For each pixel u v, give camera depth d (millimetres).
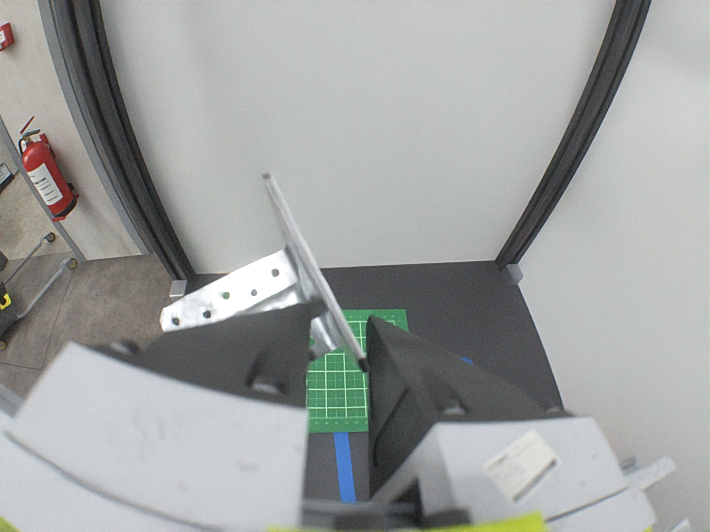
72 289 1337
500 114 311
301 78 264
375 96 288
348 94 284
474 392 61
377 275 510
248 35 219
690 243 183
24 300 1228
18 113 674
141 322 1286
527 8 203
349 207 411
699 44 108
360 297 482
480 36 235
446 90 286
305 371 57
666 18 131
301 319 87
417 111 306
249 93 267
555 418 52
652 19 149
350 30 229
